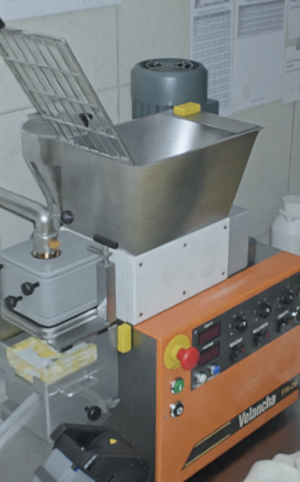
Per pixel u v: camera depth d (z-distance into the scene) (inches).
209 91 78.24
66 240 53.76
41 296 50.11
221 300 56.75
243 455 62.84
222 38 77.50
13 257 51.39
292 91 88.04
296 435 65.08
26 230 66.73
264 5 80.66
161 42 71.82
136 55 70.08
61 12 62.62
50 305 50.26
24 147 58.91
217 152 54.57
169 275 54.65
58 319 51.00
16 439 57.28
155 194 51.35
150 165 49.77
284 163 91.08
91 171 52.71
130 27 68.67
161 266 53.77
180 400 55.41
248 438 64.72
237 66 80.28
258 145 86.57
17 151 63.79
